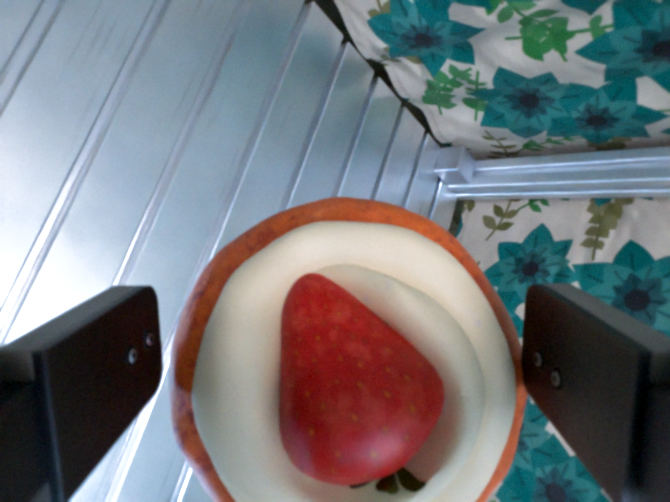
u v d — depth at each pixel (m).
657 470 0.059
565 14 0.417
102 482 0.360
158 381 0.099
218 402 0.080
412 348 0.080
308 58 0.480
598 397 0.069
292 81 0.467
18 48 0.315
